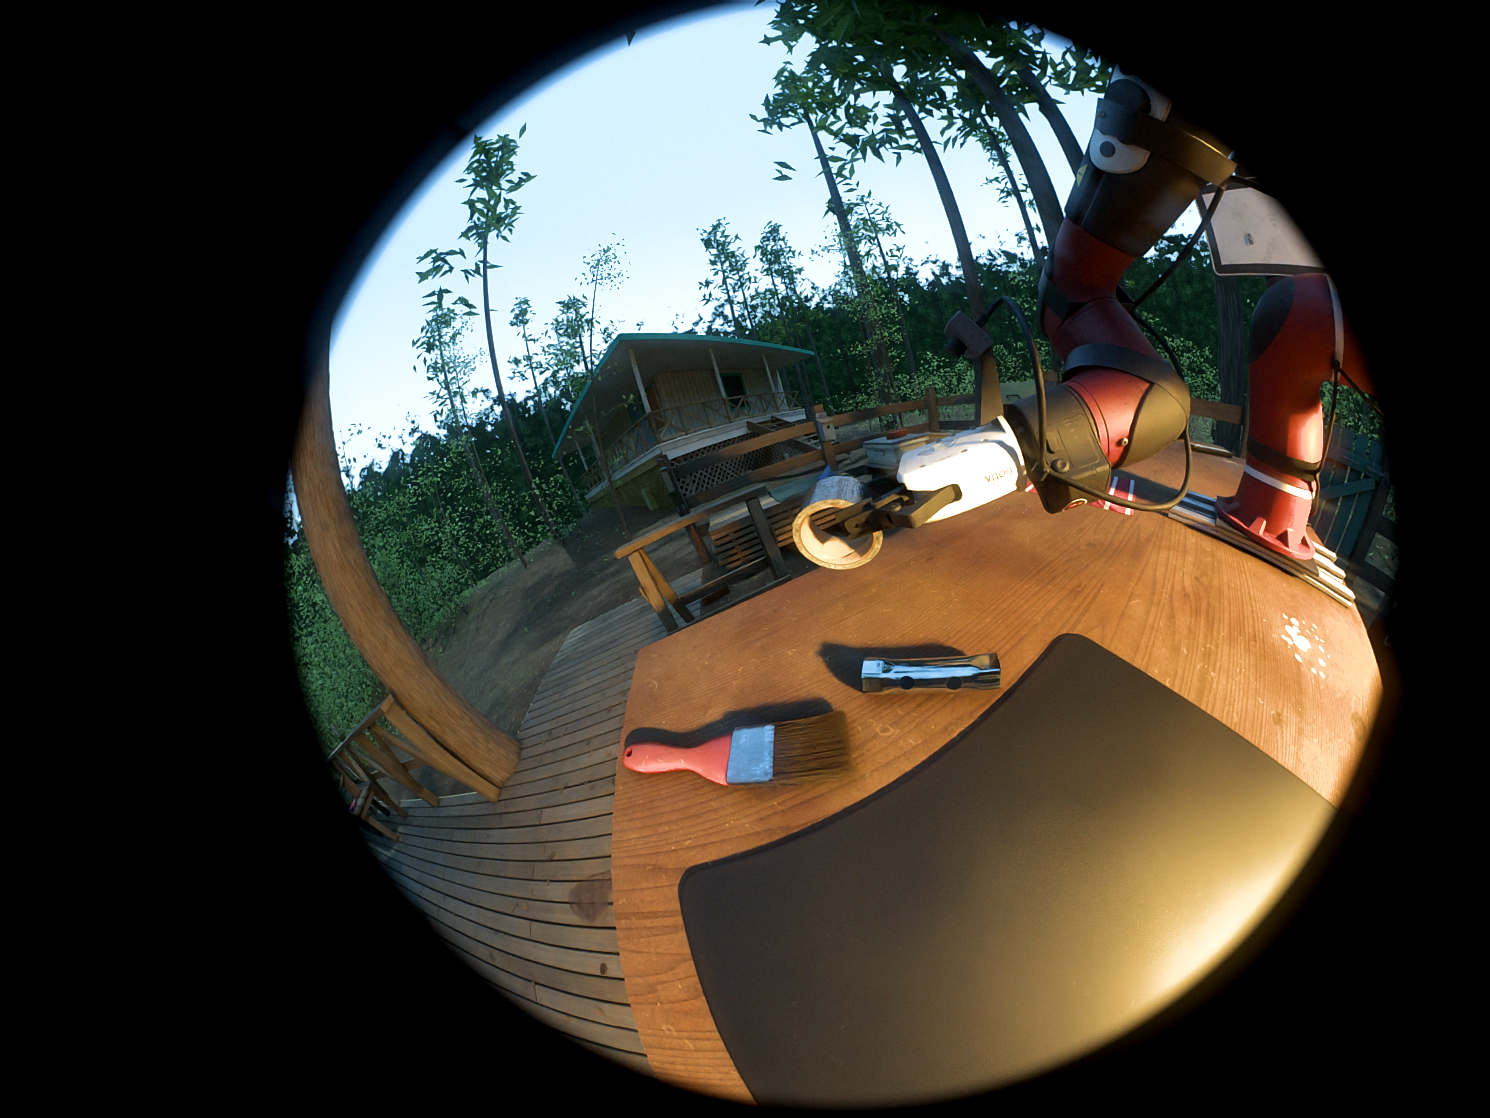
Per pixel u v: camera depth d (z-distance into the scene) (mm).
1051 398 151
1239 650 75
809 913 67
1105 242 63
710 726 197
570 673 1346
